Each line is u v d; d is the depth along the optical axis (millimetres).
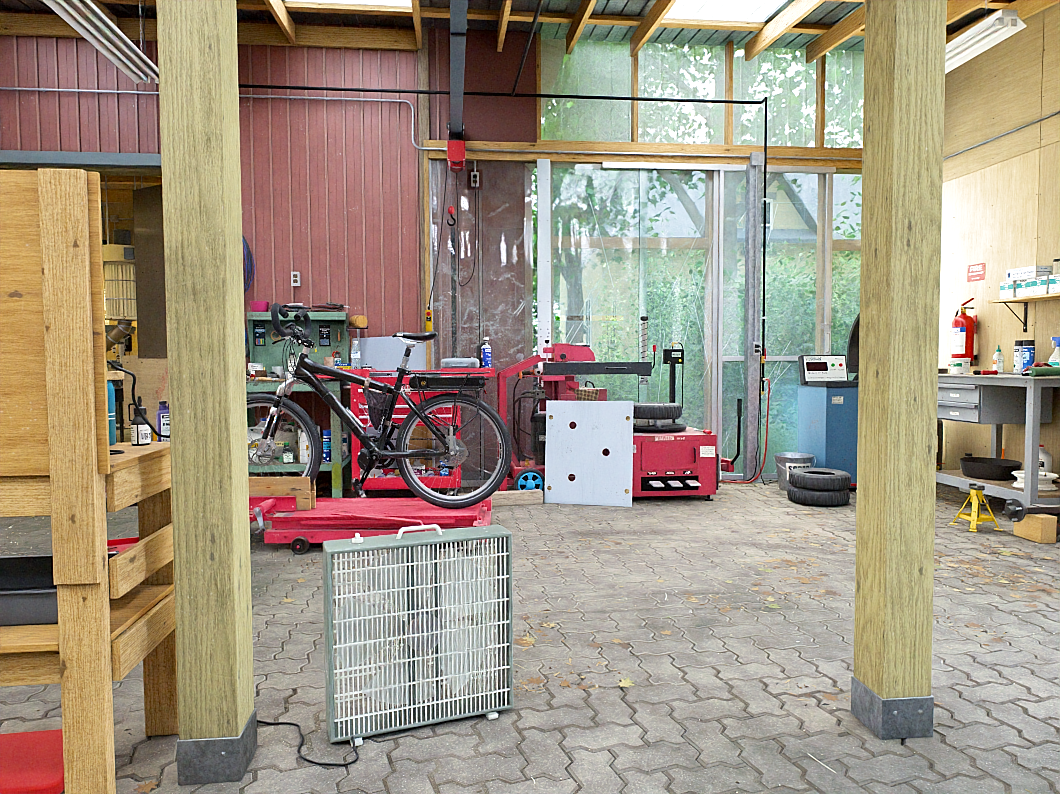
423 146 5572
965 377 4718
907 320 1846
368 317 5627
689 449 5018
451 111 4784
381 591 1895
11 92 5281
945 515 4572
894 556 1874
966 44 3992
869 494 1940
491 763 1793
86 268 1476
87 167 5362
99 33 3862
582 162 5681
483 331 5706
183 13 1629
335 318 5409
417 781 1719
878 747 1856
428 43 5573
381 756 1828
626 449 4920
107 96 5350
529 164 5730
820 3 4658
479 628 2000
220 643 1705
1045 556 3603
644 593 3086
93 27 3793
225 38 1679
